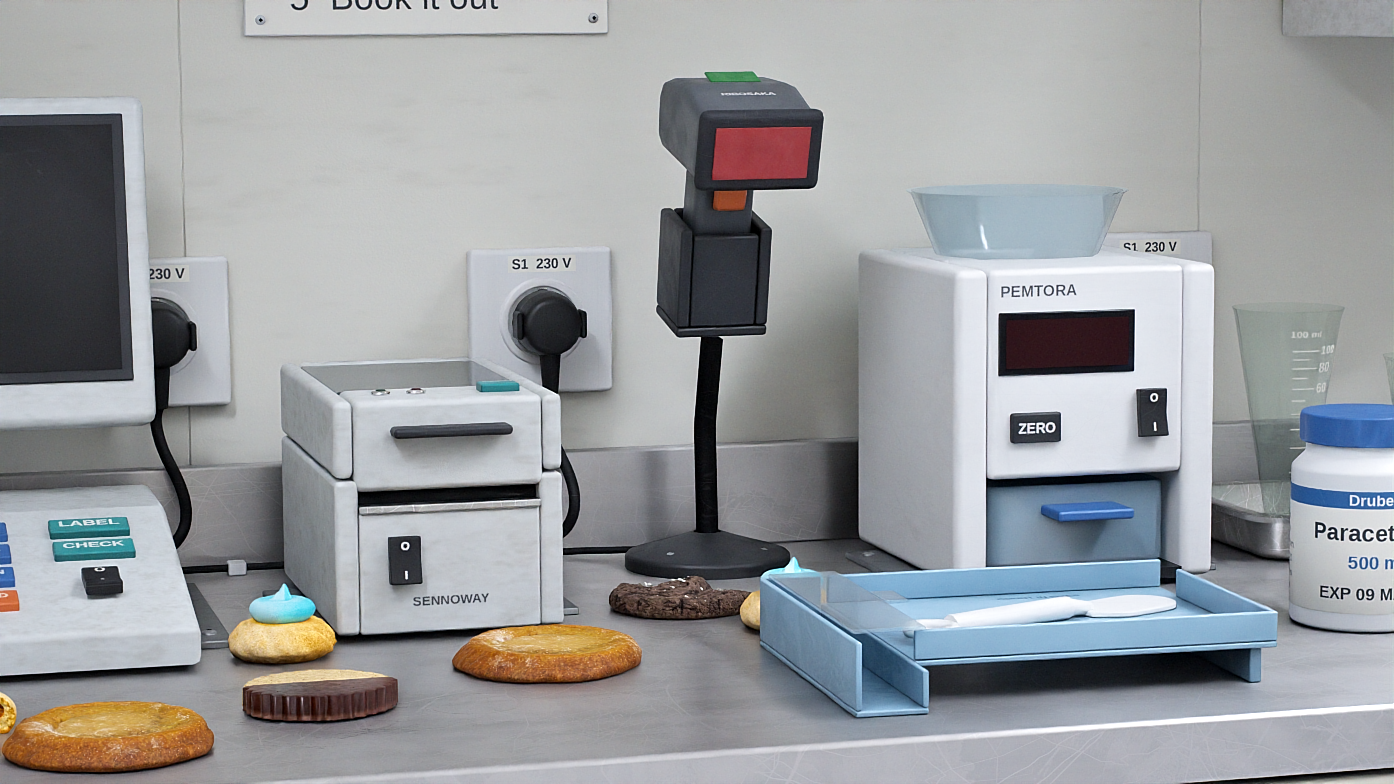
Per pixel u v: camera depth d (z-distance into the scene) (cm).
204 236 180.8
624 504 186.8
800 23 188.6
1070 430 172.3
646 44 186.3
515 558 161.4
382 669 153.6
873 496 184.4
